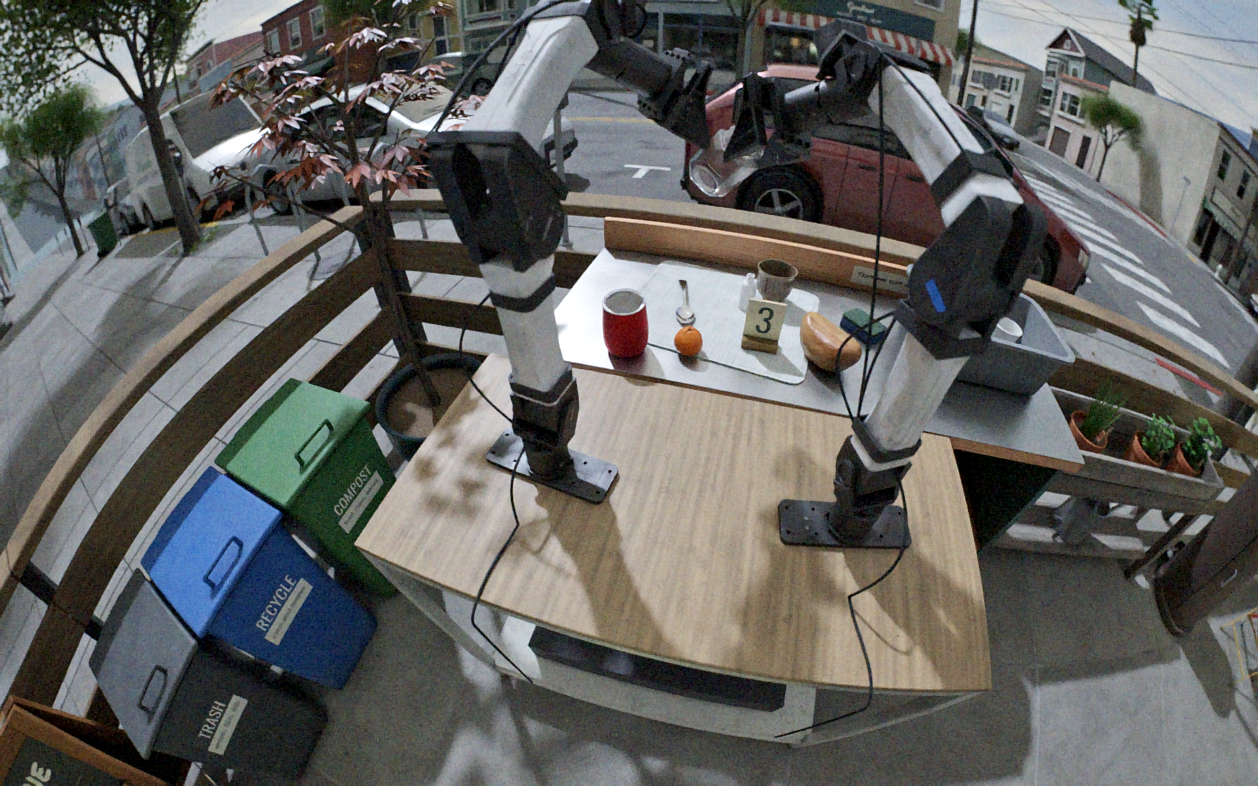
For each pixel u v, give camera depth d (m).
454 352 1.879
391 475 1.216
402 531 0.567
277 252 1.141
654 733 1.027
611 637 0.475
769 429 0.717
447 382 1.567
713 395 0.776
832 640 0.460
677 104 0.475
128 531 0.656
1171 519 1.254
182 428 0.853
